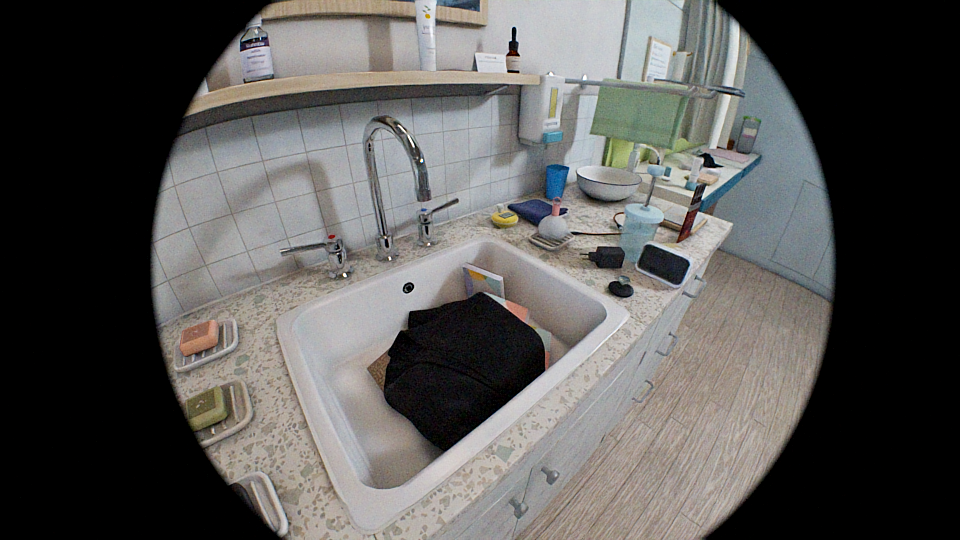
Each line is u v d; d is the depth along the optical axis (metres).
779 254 2.119
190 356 0.377
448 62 0.621
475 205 0.843
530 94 0.748
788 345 1.524
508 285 0.705
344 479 0.275
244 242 0.497
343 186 0.582
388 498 0.264
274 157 0.477
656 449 1.092
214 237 0.458
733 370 1.402
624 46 0.985
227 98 0.324
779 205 2.017
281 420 0.326
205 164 0.407
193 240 0.435
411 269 0.601
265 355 0.405
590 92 0.986
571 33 0.814
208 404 0.295
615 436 1.146
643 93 0.797
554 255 0.663
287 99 0.459
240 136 0.428
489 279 0.641
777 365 1.408
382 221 0.591
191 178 0.398
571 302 0.573
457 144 0.719
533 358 0.517
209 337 0.382
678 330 1.654
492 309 0.542
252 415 0.318
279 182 0.499
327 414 0.337
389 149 0.613
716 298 1.905
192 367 0.361
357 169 0.586
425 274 0.628
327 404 0.378
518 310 0.606
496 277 0.634
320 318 0.506
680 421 1.188
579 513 0.914
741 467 0.988
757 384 1.319
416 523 0.251
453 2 0.547
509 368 0.492
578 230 0.773
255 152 0.453
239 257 0.500
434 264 0.635
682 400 1.274
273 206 0.508
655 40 1.068
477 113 0.719
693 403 1.258
